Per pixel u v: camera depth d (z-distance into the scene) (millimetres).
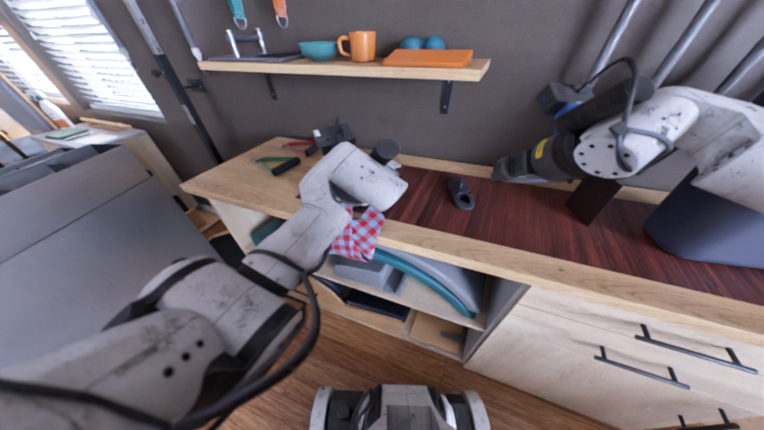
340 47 717
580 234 609
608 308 532
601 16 571
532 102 733
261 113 1162
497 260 555
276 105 1097
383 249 776
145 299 213
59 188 627
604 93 289
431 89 813
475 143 879
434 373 1107
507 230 628
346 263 954
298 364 193
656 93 290
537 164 403
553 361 763
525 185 790
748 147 241
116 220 756
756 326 425
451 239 612
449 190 757
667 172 725
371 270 902
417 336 1155
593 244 582
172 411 158
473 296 808
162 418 151
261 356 212
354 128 1025
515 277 540
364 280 958
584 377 758
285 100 1061
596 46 607
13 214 558
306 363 1155
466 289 791
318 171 328
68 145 1443
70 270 662
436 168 900
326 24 800
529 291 589
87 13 1263
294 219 312
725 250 479
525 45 654
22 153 1624
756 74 544
